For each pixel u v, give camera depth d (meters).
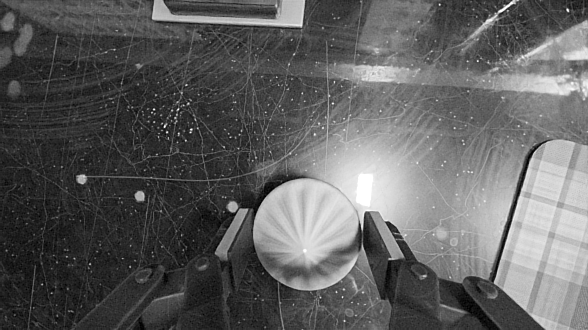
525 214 0.161
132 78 0.196
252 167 0.182
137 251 0.188
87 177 0.195
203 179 0.186
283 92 0.183
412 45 0.176
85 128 0.197
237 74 0.187
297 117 0.181
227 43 0.190
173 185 0.188
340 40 0.181
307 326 0.173
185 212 0.186
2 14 0.211
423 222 0.169
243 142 0.184
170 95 0.192
